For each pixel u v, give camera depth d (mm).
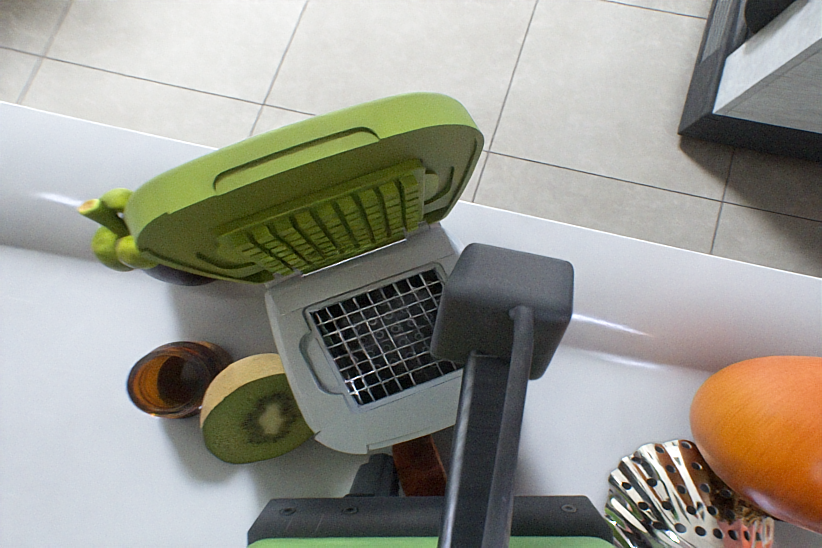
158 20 1253
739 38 1078
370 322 205
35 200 244
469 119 97
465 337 90
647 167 1179
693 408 201
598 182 1172
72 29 1246
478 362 91
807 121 1002
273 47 1239
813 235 1148
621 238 241
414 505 134
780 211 1159
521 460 221
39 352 230
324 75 1225
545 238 241
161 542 215
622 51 1239
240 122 1199
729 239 1146
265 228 102
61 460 221
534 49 1240
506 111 1207
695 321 234
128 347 231
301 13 1258
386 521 125
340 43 1242
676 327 233
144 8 1259
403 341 203
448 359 96
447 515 83
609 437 223
